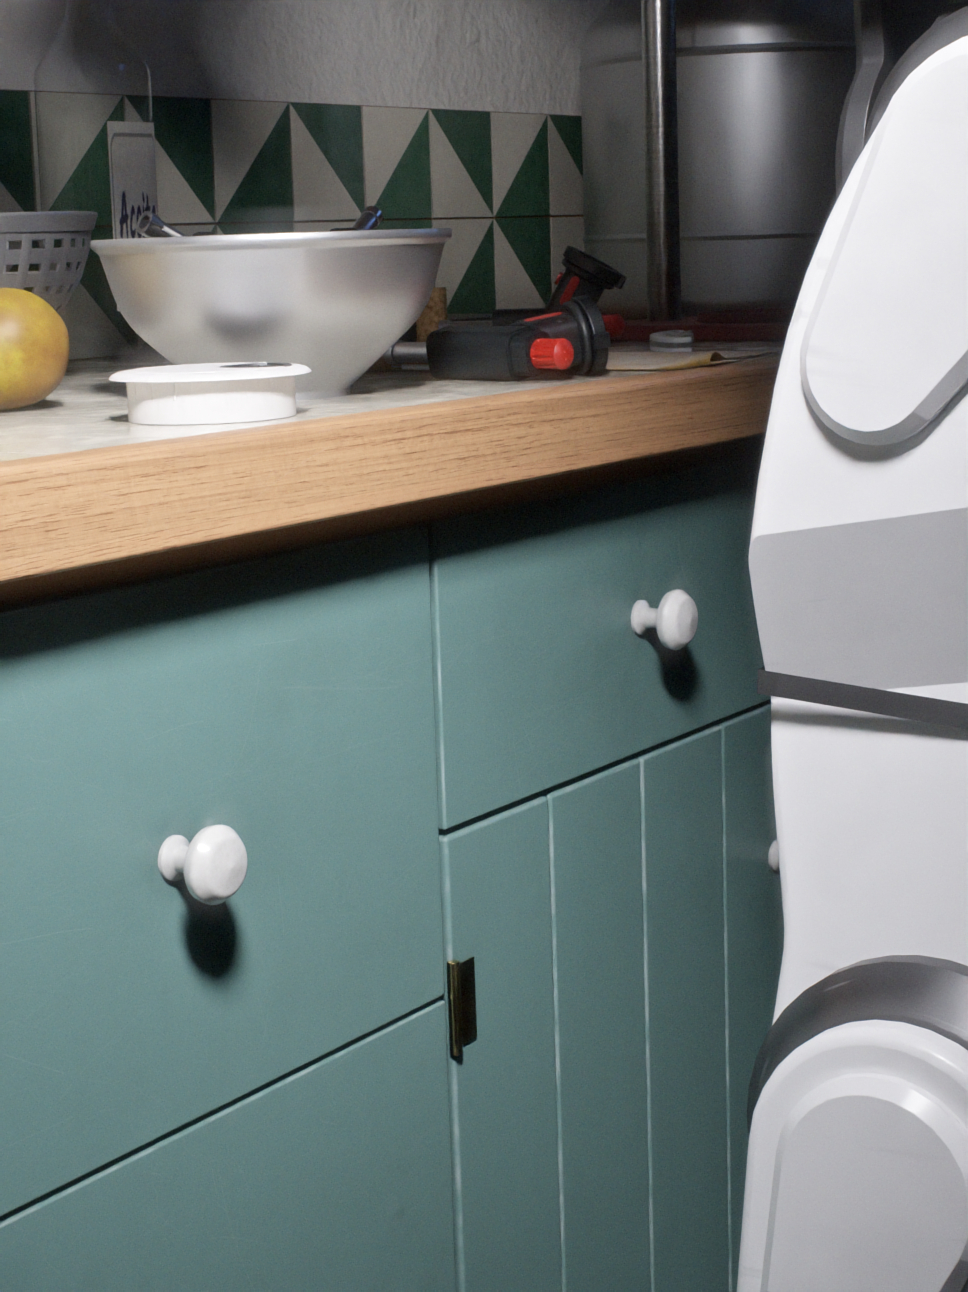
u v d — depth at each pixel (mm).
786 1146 809
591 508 1252
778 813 848
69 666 923
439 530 1133
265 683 1028
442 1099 1170
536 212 2210
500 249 2164
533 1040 1240
